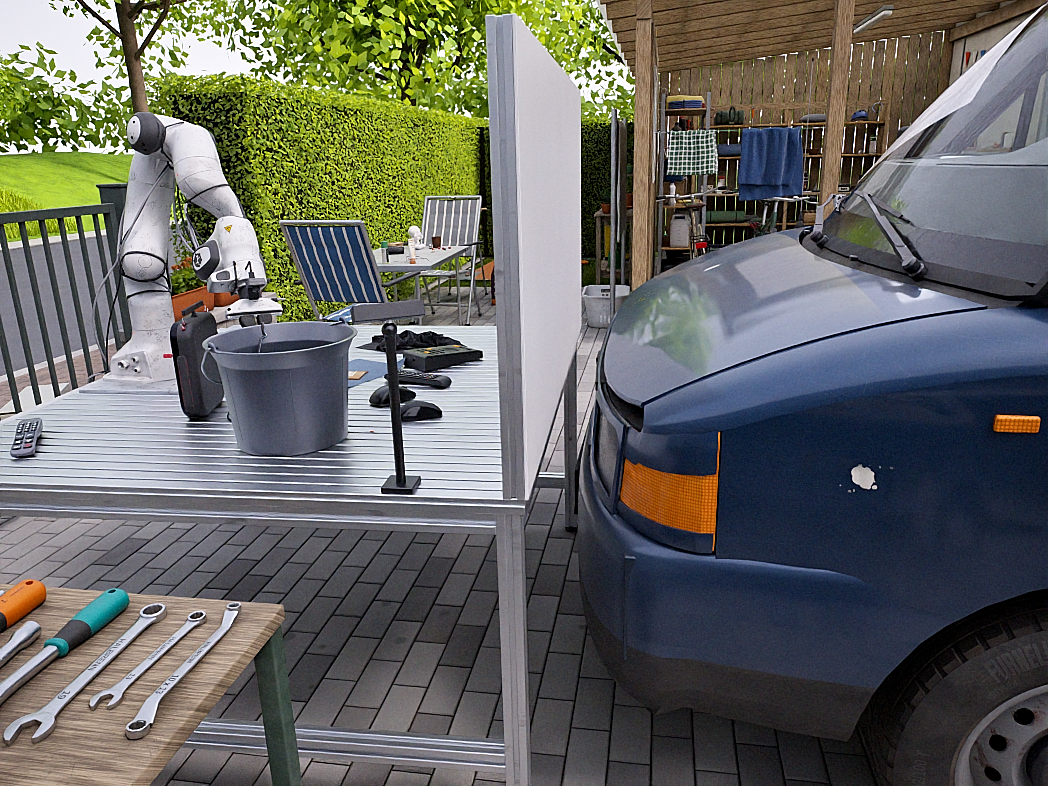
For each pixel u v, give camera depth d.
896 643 1.309
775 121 10.042
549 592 2.559
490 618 2.434
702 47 8.163
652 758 1.847
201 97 4.847
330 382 1.615
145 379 2.143
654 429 1.355
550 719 1.982
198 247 1.868
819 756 1.840
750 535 1.330
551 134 1.671
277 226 5.404
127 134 1.948
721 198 10.424
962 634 1.366
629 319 2.119
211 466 1.570
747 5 6.231
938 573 1.257
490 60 1.174
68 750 0.719
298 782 1.010
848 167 10.058
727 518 1.333
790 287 1.662
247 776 1.821
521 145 1.228
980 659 1.320
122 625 0.913
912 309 1.322
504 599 1.456
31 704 0.782
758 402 1.267
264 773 1.828
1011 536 1.213
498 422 1.790
